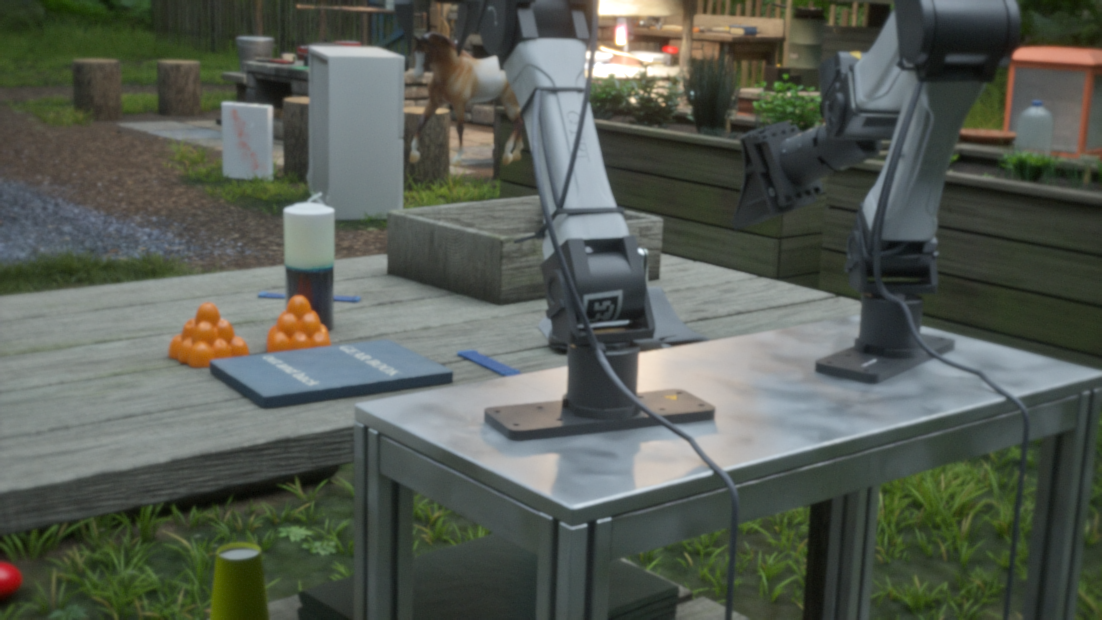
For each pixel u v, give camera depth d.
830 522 1.952
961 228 4.484
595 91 6.066
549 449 1.194
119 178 7.940
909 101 1.388
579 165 1.275
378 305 1.872
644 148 5.545
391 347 1.603
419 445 1.222
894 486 3.340
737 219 1.754
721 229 5.282
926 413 1.331
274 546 2.984
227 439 1.318
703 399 1.351
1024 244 4.323
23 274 3.672
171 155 8.947
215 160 8.796
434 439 1.209
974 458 3.694
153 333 1.685
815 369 1.461
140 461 1.252
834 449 1.244
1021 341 4.367
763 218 1.708
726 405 1.335
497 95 1.700
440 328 1.754
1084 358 4.210
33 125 10.309
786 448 1.217
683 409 1.283
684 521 1.147
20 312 1.763
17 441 1.293
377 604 1.312
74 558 2.807
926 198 1.432
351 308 1.848
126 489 1.242
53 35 18.091
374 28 15.231
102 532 2.909
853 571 1.748
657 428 1.260
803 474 1.228
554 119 1.285
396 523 1.314
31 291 3.553
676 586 2.035
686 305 1.921
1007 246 4.365
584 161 1.279
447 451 1.190
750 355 1.517
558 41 1.313
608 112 6.172
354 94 6.761
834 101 1.580
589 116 1.300
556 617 1.098
